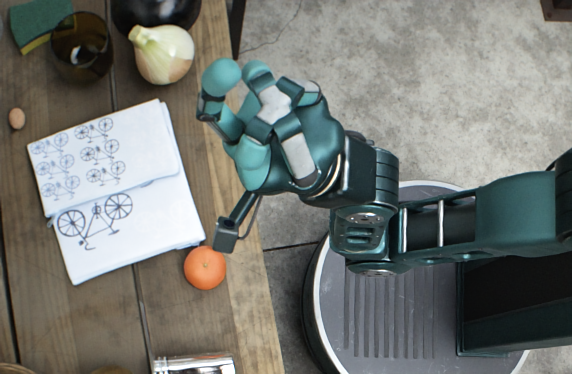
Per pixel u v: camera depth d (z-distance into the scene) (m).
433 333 1.487
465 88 1.792
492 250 0.788
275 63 1.627
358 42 1.697
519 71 1.847
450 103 1.777
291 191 0.525
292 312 1.637
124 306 0.801
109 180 0.782
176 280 0.822
